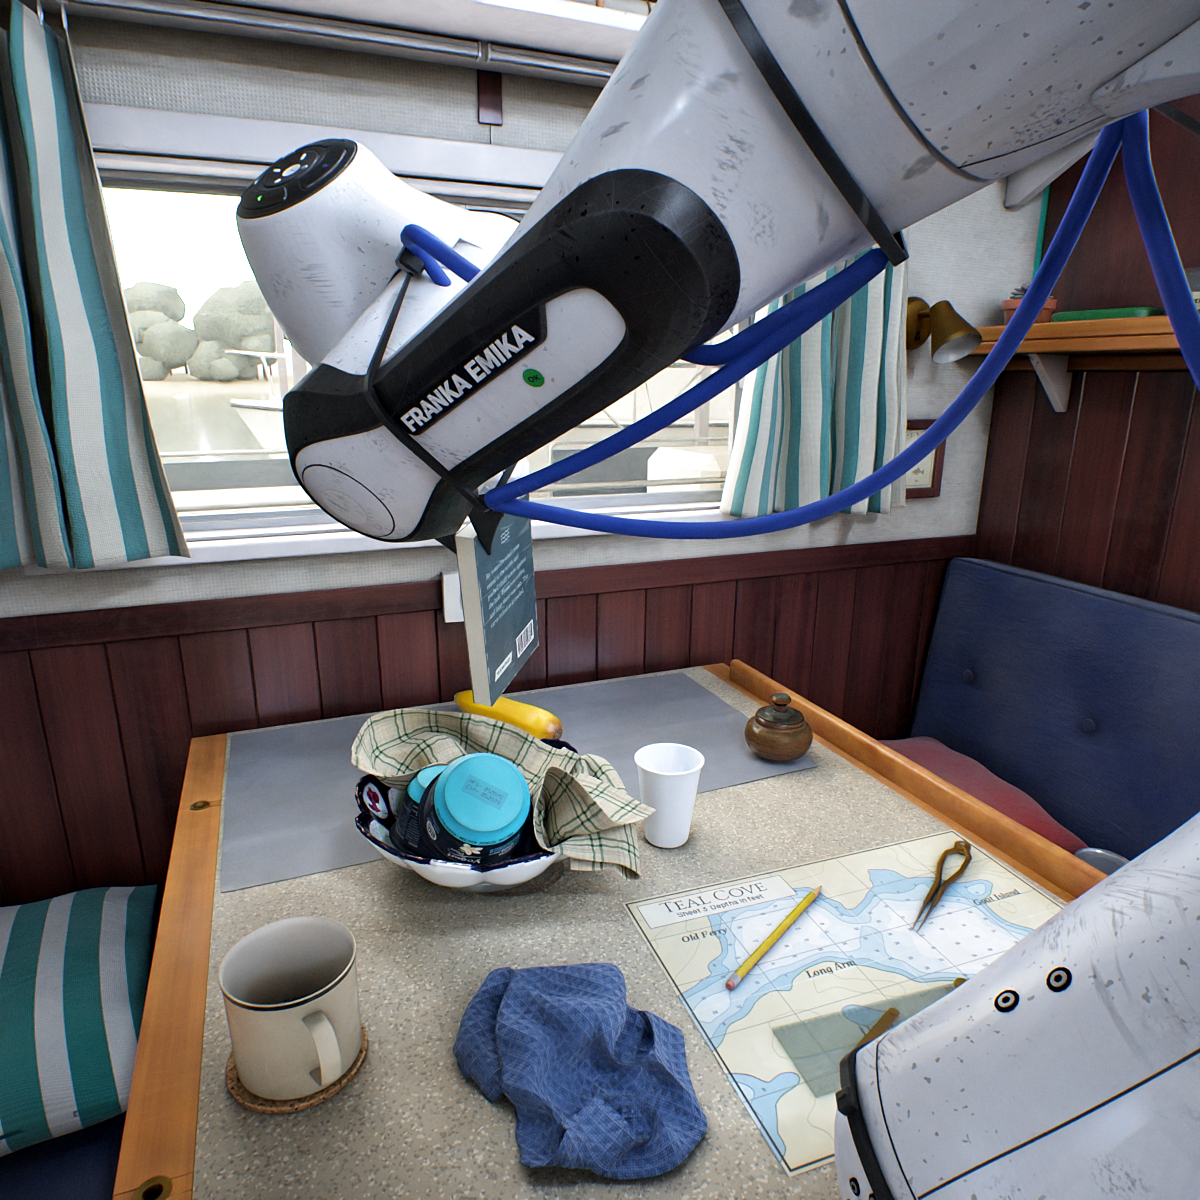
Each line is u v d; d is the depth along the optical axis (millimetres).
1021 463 1414
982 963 645
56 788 1023
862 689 1516
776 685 1161
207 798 897
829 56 193
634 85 222
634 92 222
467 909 712
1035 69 178
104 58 850
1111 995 222
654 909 713
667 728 1088
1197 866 218
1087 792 1220
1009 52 176
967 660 1437
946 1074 238
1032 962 252
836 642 1462
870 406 1198
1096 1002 224
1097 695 1209
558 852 671
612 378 264
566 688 1229
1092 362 1255
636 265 229
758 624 1383
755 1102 519
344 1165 474
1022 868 774
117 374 868
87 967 838
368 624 1124
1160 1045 207
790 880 756
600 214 225
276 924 563
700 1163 477
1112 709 1189
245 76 904
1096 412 1274
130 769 1051
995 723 1368
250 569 1045
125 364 877
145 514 906
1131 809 1156
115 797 1052
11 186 789
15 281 769
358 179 377
